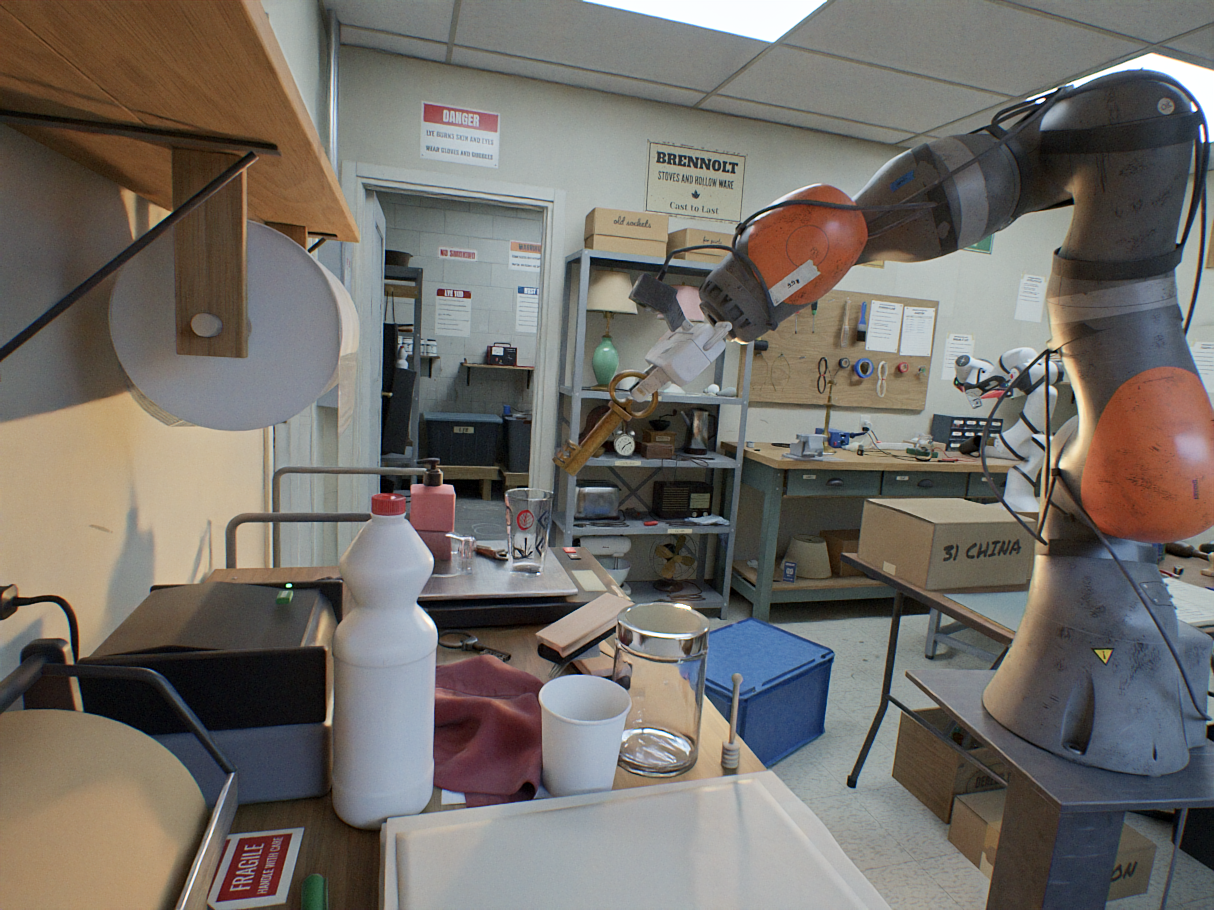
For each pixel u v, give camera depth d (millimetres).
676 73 3087
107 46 402
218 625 684
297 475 2755
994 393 3661
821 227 791
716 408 3796
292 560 2802
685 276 3634
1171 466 773
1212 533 3806
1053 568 925
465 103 3193
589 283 3313
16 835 326
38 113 547
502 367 5956
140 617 695
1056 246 4291
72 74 452
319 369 774
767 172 3669
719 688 2200
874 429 4126
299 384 770
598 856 591
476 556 1301
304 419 2739
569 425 3576
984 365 3330
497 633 1108
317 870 594
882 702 2184
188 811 428
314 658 652
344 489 3308
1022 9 2315
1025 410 2990
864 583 3690
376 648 613
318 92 2723
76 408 764
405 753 639
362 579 607
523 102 3265
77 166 750
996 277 4199
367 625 623
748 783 708
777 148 3663
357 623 627
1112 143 760
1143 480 788
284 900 558
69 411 748
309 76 2467
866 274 3939
